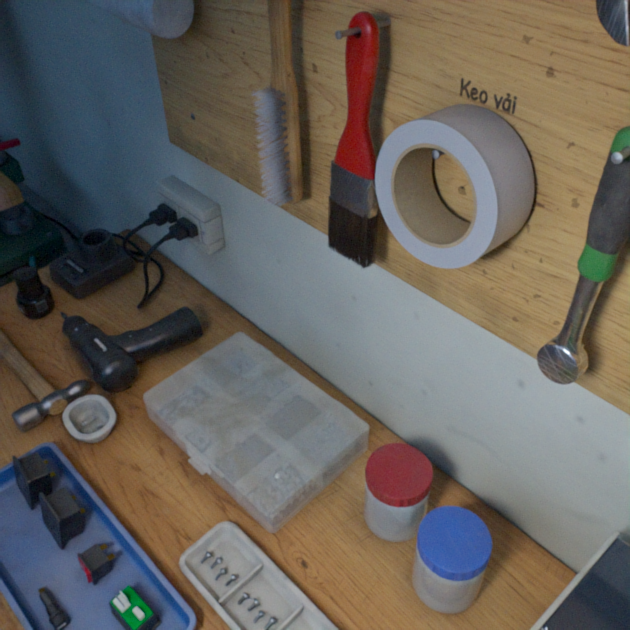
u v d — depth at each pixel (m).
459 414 0.739
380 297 0.747
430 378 0.748
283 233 0.838
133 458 0.828
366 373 0.845
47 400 0.869
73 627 0.670
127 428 0.864
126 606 0.657
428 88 0.521
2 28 1.238
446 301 0.622
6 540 0.744
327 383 0.918
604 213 0.410
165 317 0.956
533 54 0.442
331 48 0.580
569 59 0.425
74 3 0.972
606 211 0.408
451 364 0.708
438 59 0.501
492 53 0.464
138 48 0.893
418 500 0.689
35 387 0.893
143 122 0.985
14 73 1.304
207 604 0.688
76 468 0.818
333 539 0.740
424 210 0.541
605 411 0.579
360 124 0.543
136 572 0.713
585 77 0.423
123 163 1.111
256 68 0.672
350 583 0.702
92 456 0.832
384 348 0.789
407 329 0.738
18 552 0.733
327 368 0.916
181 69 0.780
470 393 0.707
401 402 0.816
